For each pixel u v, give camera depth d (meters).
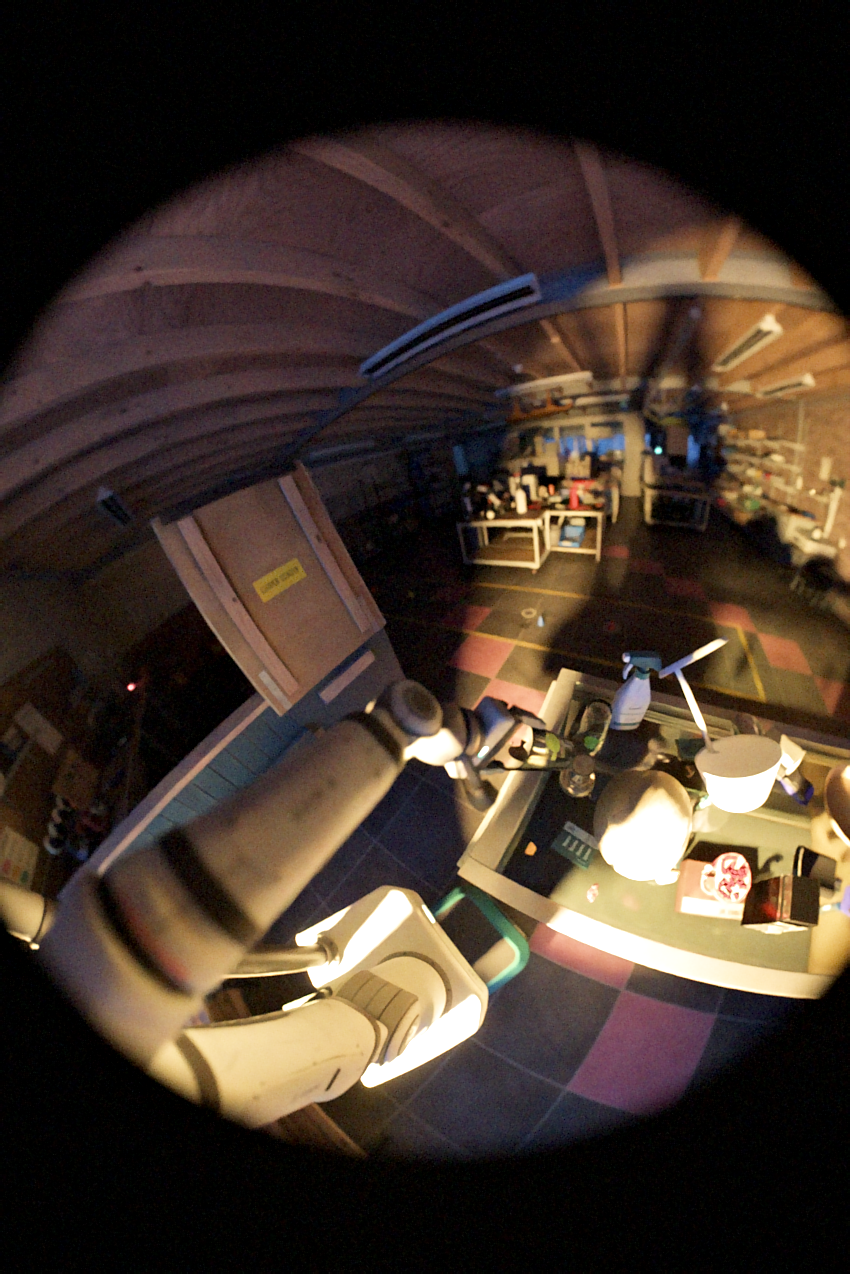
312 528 1.016
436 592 3.723
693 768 0.434
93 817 0.515
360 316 1.043
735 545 2.969
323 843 0.118
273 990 0.575
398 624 3.249
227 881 0.071
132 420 0.714
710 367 1.356
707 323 0.777
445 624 2.994
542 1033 0.384
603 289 0.700
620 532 4.217
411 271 0.709
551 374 2.905
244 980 0.586
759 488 2.645
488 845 0.478
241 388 1.182
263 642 0.890
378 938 0.339
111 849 0.385
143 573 2.855
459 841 1.223
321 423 2.650
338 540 1.129
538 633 2.479
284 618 0.966
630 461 6.202
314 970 0.276
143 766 1.739
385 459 6.480
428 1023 0.170
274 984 0.604
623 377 2.382
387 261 0.600
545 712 0.721
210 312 0.489
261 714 0.916
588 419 6.137
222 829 0.086
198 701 2.977
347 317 1.014
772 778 0.244
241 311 0.594
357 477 5.978
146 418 0.780
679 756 0.478
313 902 1.013
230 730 0.809
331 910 0.977
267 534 0.891
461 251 0.585
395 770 0.192
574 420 6.404
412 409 3.848
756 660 1.400
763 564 2.351
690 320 0.597
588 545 3.521
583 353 2.032
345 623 1.175
